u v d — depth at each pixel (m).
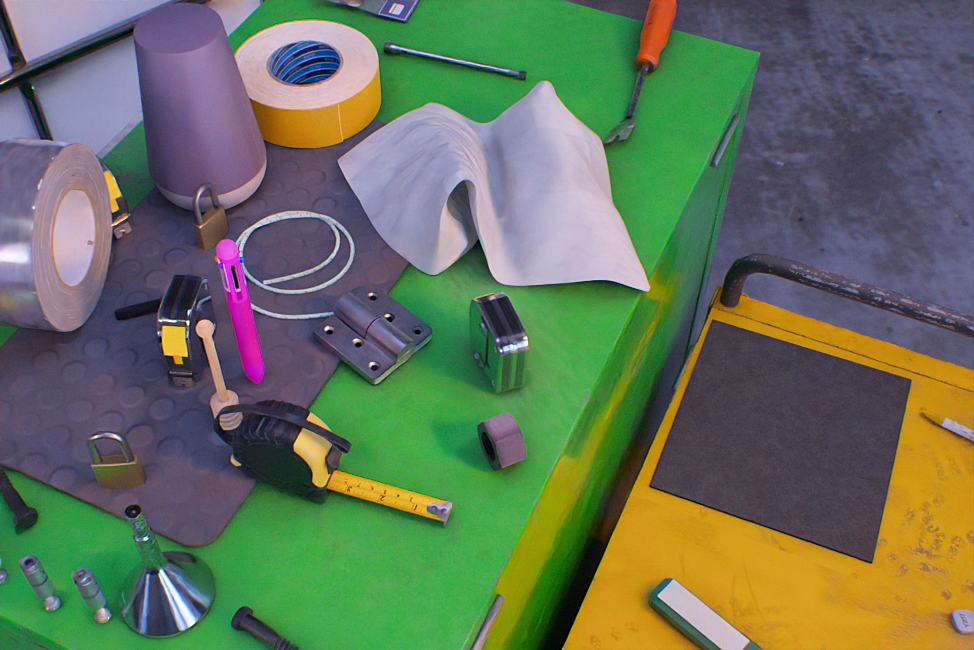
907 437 1.226
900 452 1.213
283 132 1.062
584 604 1.095
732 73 1.166
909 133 2.755
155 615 0.749
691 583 1.110
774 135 2.747
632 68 1.170
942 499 1.175
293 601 0.776
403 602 0.776
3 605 0.772
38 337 0.921
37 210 0.824
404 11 1.227
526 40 1.201
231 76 0.939
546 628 1.110
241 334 0.837
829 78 2.896
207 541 0.799
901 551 1.135
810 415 1.241
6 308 0.850
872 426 1.232
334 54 1.105
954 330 1.229
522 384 0.889
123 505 0.818
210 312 0.903
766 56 2.955
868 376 1.277
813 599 1.100
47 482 0.830
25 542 0.804
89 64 1.773
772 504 1.166
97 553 0.799
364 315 0.908
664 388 1.395
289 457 0.788
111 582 0.784
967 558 1.130
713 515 1.161
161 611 0.748
